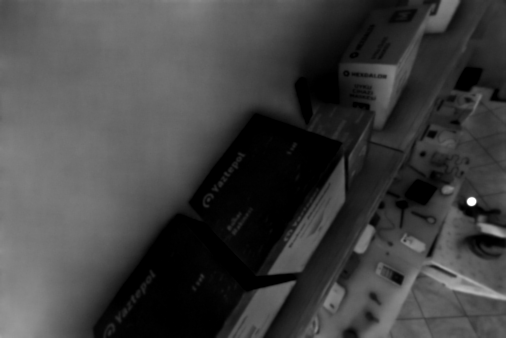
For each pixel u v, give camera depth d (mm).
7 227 190
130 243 299
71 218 227
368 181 433
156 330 215
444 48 510
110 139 223
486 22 907
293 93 455
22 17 148
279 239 207
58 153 195
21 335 240
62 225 224
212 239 280
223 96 314
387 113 441
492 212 915
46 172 195
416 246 1195
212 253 232
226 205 255
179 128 280
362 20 559
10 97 159
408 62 393
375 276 1227
